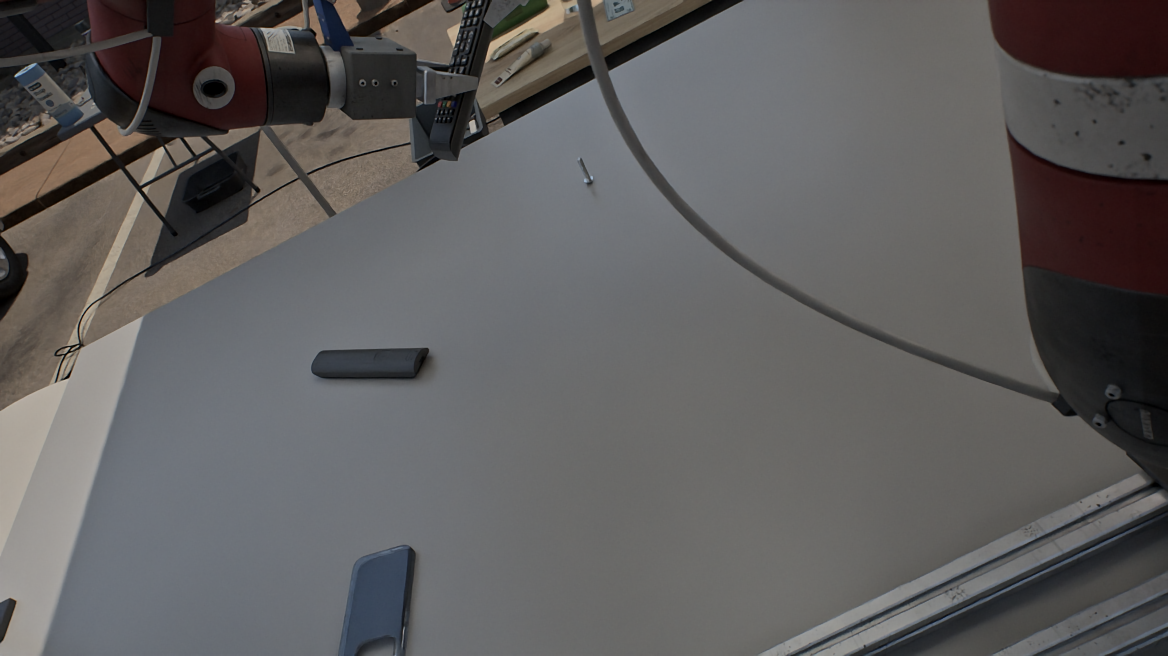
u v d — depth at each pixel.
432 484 0.882
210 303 1.414
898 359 0.755
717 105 1.207
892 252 0.854
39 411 1.774
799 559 0.655
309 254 1.396
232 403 1.158
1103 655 0.502
